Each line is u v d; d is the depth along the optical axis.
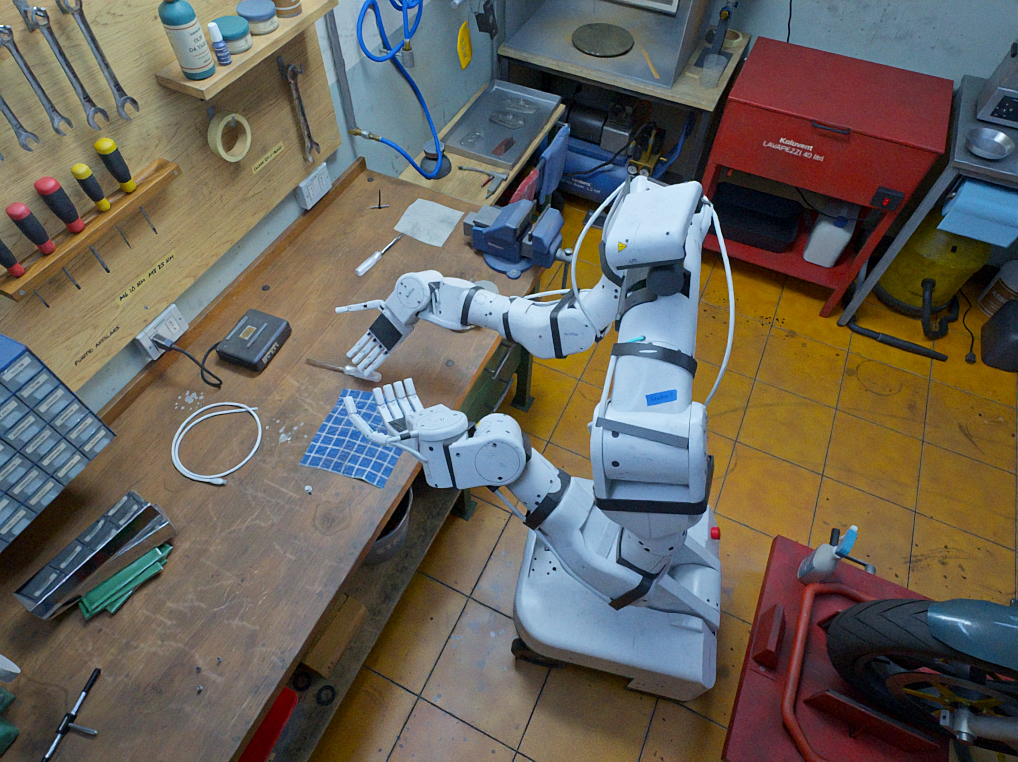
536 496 0.929
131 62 1.148
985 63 2.352
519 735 1.872
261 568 1.245
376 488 1.349
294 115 1.583
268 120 1.509
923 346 2.761
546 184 2.488
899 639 1.392
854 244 2.861
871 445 2.468
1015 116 2.157
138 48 1.150
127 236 1.273
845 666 1.599
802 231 2.906
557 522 0.936
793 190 3.047
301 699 1.694
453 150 2.277
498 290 1.689
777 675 1.796
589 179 2.957
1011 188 2.160
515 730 1.879
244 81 1.399
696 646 1.668
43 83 1.027
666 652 1.658
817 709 1.748
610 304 1.146
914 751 1.660
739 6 2.564
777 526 2.266
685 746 1.864
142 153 1.235
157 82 1.209
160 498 1.327
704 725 1.896
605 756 1.845
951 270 2.578
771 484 2.362
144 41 1.156
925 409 2.570
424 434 0.898
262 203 1.595
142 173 1.242
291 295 1.665
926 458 2.439
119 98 1.123
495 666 1.979
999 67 2.195
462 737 1.866
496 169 2.246
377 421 1.444
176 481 1.350
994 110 2.170
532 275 1.724
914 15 2.338
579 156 2.941
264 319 1.551
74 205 1.149
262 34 1.283
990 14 2.243
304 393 1.486
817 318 2.845
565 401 2.561
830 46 2.528
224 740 1.075
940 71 2.431
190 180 1.364
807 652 1.832
